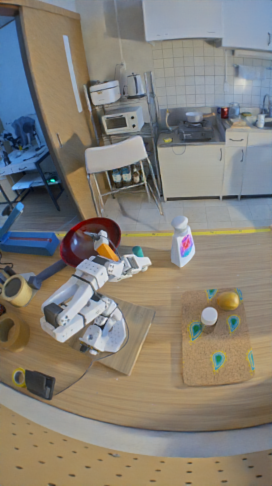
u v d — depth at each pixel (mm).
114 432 208
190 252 582
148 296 513
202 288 522
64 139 1375
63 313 253
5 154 1687
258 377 325
